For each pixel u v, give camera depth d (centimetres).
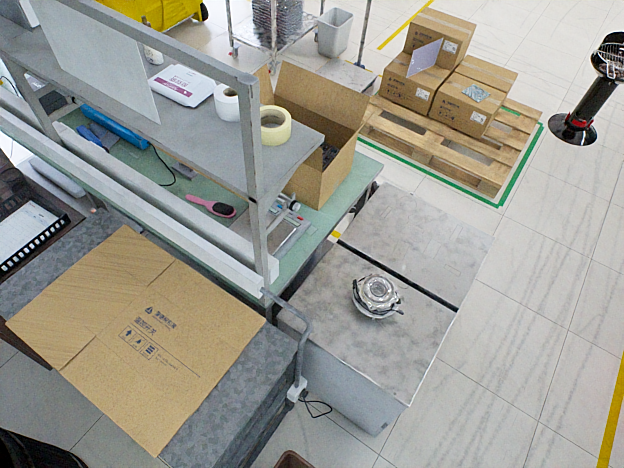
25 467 133.5
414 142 304.4
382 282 154.3
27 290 143.9
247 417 124.3
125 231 159.0
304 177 164.6
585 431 209.1
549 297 252.2
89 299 142.1
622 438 208.2
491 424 208.7
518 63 396.4
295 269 159.3
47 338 133.7
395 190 194.6
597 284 259.3
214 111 118.3
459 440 203.6
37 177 258.8
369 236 178.7
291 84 177.4
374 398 156.8
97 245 155.8
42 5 102.8
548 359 229.7
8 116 167.5
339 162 169.1
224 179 103.8
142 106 108.2
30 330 135.0
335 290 162.9
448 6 453.0
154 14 351.4
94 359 130.4
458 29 306.7
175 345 134.3
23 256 163.8
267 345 137.3
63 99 197.3
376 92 358.9
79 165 154.5
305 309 157.6
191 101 117.8
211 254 135.5
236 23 410.6
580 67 398.1
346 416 196.9
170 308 141.5
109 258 151.9
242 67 369.4
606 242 278.6
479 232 183.1
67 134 163.5
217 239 141.2
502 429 207.6
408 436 203.5
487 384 220.1
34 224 172.4
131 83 103.5
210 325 138.8
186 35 393.8
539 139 335.0
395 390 142.2
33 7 106.0
